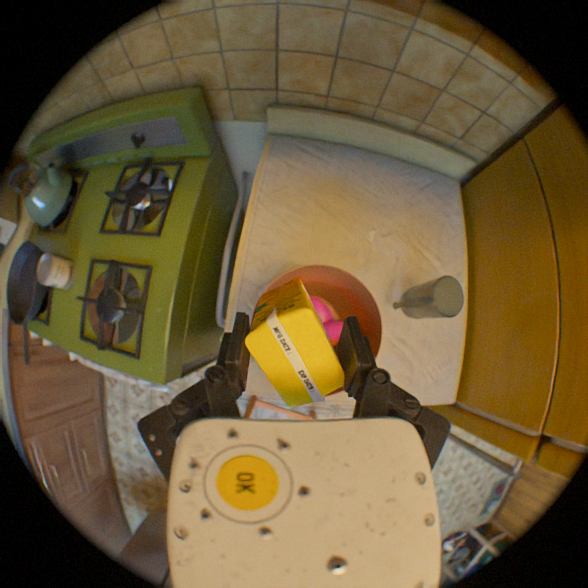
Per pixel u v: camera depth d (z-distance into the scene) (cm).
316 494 6.0
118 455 115.7
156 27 17.6
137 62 25.0
